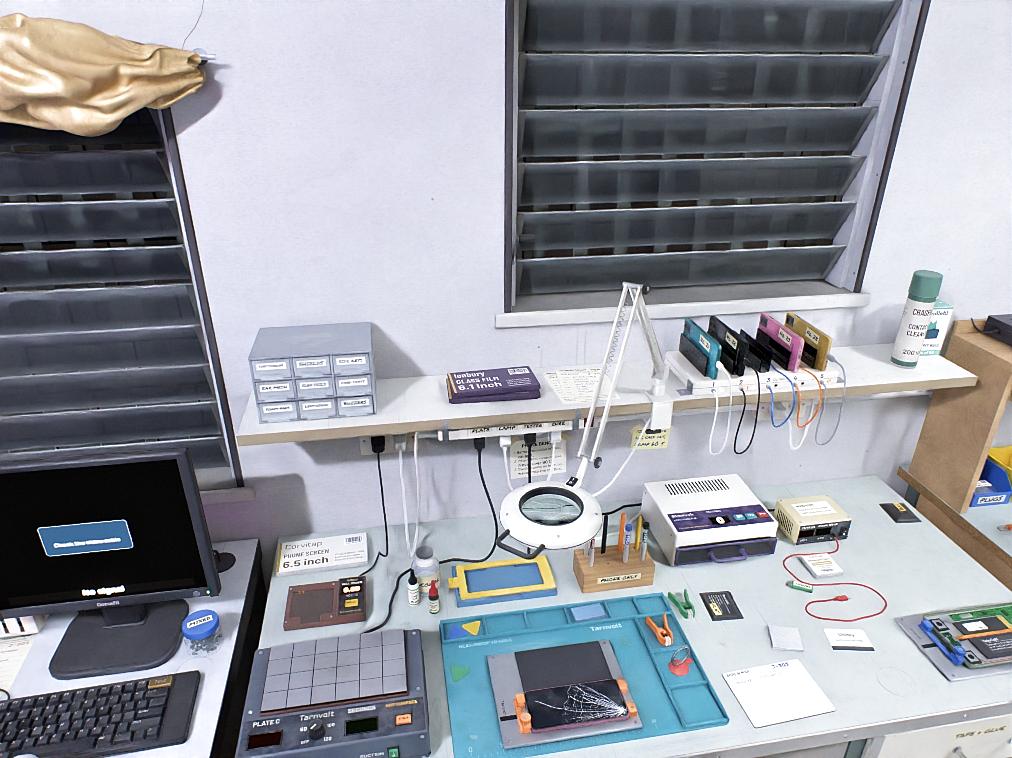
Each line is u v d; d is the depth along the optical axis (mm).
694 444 1638
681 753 1078
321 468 1492
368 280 1329
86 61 1008
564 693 1148
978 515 1593
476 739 1094
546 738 1087
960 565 1469
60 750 1053
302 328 1316
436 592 1317
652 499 1536
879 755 1181
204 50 1116
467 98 1217
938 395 1633
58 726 1094
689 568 1456
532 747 1082
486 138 1252
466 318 1398
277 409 1242
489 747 1082
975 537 1556
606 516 1380
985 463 1686
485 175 1281
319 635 1287
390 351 1401
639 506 1650
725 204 3056
